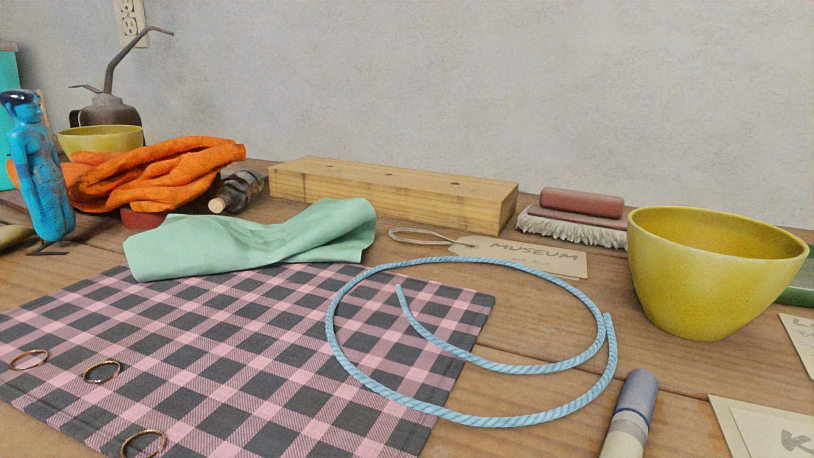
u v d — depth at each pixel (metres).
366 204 0.402
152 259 0.333
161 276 0.336
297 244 0.372
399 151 0.685
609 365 0.259
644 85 0.534
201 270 0.345
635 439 0.194
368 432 0.209
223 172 0.648
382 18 0.628
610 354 0.270
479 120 0.623
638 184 0.572
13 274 0.353
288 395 0.231
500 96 0.602
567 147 0.591
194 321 0.293
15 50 0.547
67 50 0.892
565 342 0.287
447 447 0.206
